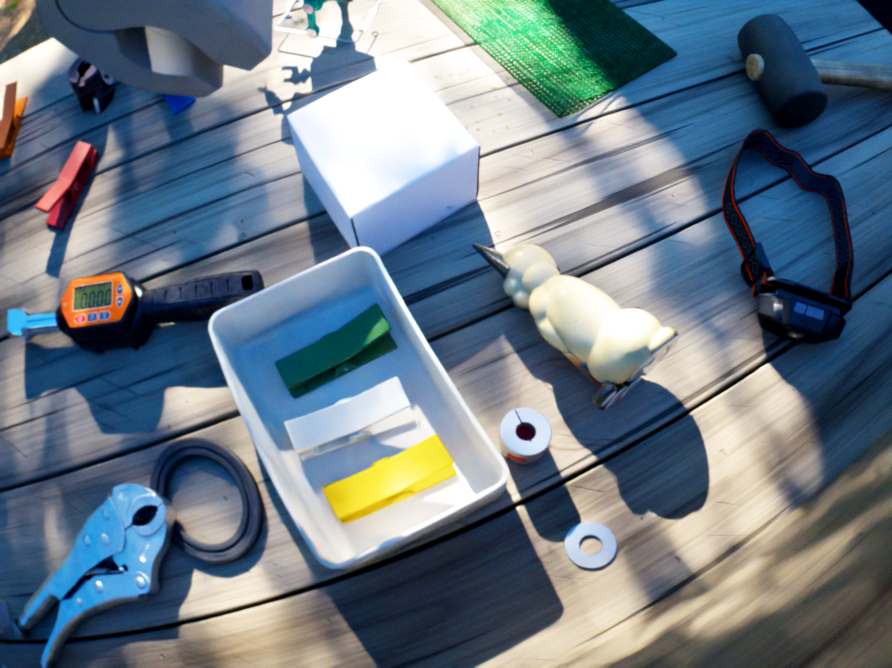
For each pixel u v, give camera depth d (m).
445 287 0.412
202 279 0.331
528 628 0.277
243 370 0.325
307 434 0.304
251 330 0.334
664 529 0.338
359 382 0.349
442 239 0.434
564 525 0.327
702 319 0.442
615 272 0.452
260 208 0.408
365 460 0.318
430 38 0.558
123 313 0.286
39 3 0.135
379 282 0.384
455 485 0.324
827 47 0.693
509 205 0.466
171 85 0.221
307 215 0.417
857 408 0.418
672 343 0.377
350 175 0.375
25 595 0.138
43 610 0.136
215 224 0.388
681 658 0.180
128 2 0.164
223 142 0.433
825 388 0.425
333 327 0.367
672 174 0.521
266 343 0.345
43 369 0.262
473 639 0.264
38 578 0.157
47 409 0.246
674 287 0.454
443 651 0.254
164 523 0.230
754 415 0.401
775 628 0.163
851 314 0.471
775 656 0.137
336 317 0.372
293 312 0.353
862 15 0.764
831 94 0.639
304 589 0.260
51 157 0.364
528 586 0.296
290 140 0.452
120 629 0.173
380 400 0.325
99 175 0.375
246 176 0.421
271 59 0.498
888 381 0.438
